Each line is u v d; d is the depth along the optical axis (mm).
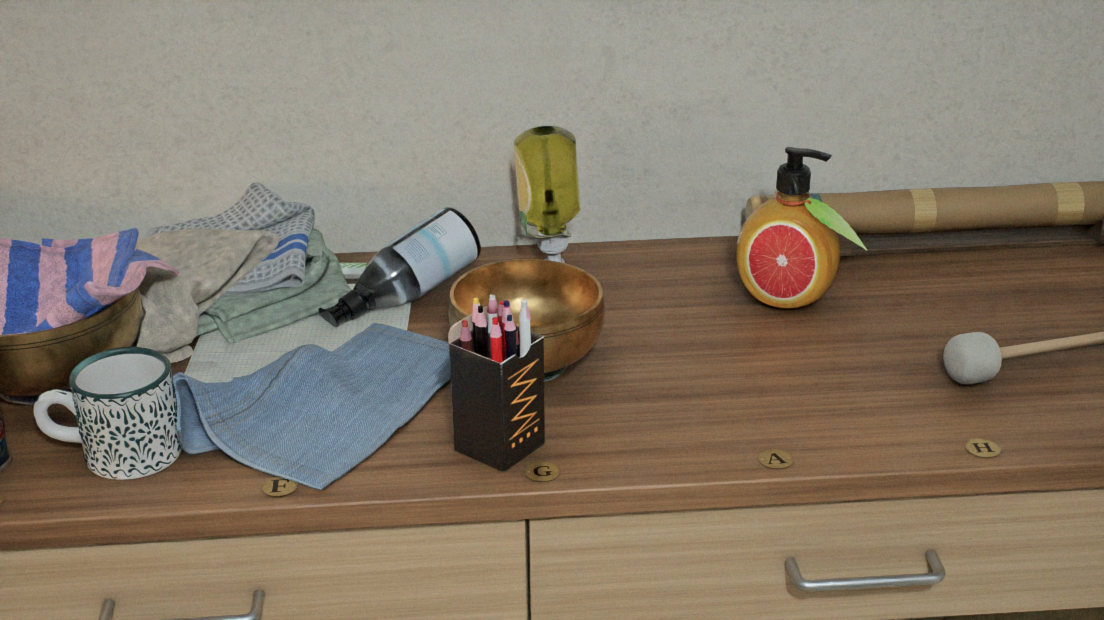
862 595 1330
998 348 1362
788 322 1494
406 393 1370
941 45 1600
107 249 1415
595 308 1352
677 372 1407
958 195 1612
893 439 1300
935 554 1305
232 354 1446
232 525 1222
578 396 1369
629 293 1555
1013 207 1613
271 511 1218
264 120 1576
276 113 1573
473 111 1590
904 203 1605
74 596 1257
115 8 1506
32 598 1254
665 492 1243
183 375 1292
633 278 1586
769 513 1277
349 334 1480
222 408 1304
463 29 1546
